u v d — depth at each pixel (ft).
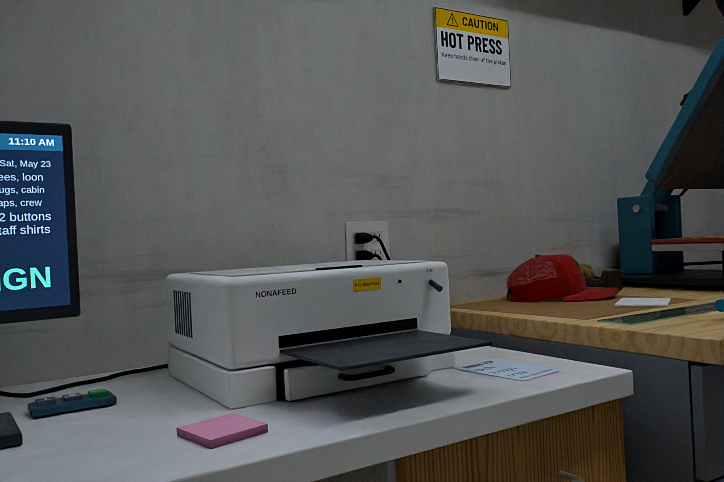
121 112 3.915
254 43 4.384
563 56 6.013
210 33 4.222
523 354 3.745
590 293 4.922
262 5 4.422
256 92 4.382
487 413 2.692
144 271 3.963
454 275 5.257
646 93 6.665
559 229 5.927
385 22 4.959
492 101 5.526
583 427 3.100
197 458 2.195
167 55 4.070
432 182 5.161
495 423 2.715
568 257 5.062
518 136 5.680
